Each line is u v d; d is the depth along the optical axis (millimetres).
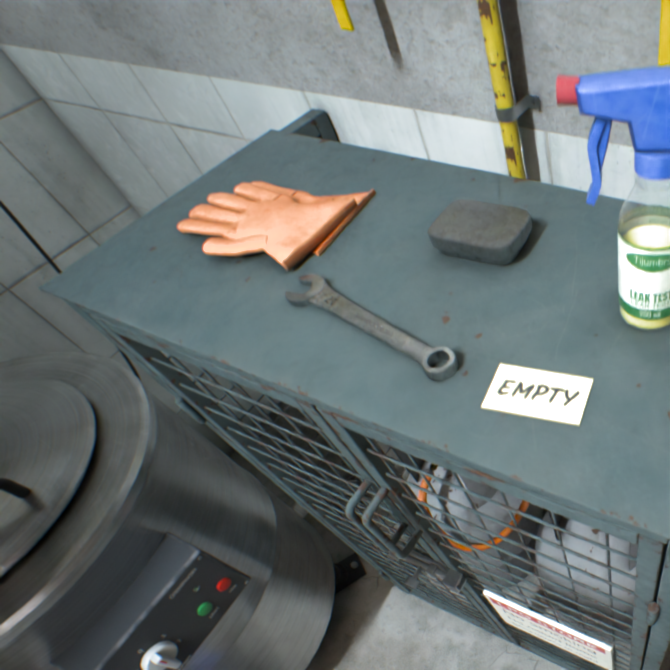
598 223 538
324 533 1515
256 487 1079
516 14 528
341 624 1364
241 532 943
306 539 1201
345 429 474
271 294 496
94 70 873
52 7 791
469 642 1329
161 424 817
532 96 589
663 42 436
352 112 718
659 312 427
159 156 1001
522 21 531
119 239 562
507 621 990
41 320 1119
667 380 416
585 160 633
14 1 816
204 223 546
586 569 985
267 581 998
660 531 344
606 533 424
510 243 483
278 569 1040
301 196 588
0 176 988
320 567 1217
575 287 483
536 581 1415
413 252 523
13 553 638
